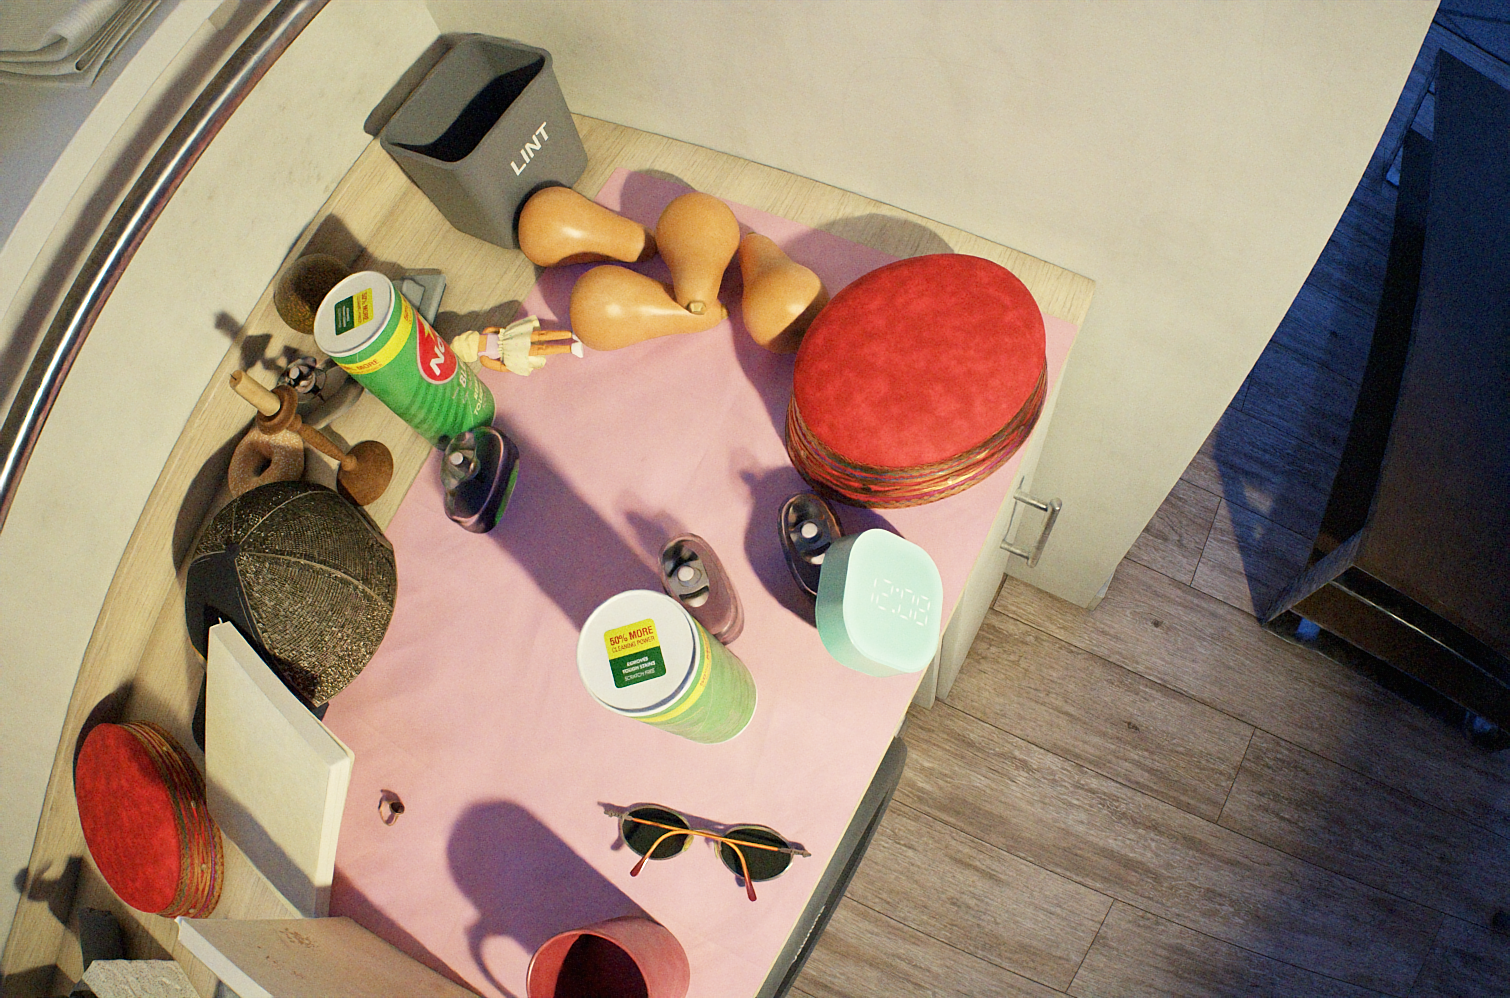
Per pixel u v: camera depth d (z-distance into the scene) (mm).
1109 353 801
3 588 538
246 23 571
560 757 646
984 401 605
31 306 490
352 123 753
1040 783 1451
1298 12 376
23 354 498
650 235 747
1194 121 502
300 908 602
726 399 716
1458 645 1104
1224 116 483
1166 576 1527
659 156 806
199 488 742
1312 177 483
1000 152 630
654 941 552
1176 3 424
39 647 596
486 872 625
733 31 635
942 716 1509
